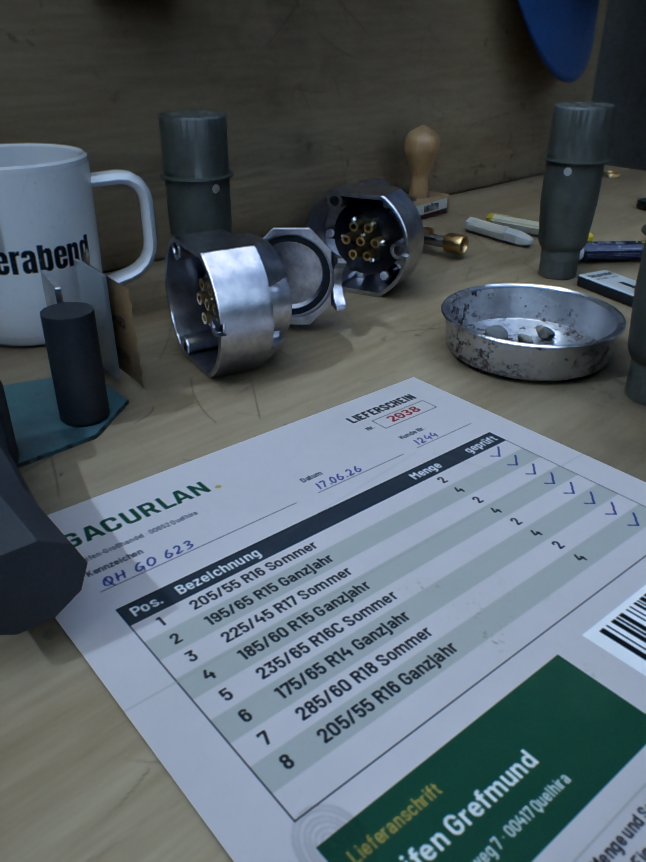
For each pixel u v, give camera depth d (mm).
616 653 214
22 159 428
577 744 187
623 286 484
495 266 549
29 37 439
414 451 314
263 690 202
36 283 391
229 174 433
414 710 196
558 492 287
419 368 389
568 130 472
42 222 379
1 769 181
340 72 609
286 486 290
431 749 186
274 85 569
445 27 674
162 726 192
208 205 429
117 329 357
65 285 400
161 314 456
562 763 183
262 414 343
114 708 197
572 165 479
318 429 330
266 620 225
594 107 462
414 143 644
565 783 178
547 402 356
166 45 499
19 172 363
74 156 416
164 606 231
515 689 203
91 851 164
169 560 250
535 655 213
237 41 534
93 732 191
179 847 165
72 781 179
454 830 168
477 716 195
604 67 1026
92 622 224
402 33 640
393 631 222
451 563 249
